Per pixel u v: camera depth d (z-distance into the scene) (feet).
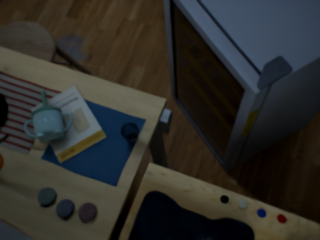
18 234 3.116
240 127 4.220
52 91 3.978
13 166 3.705
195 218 2.984
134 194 5.958
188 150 6.160
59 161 3.682
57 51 5.763
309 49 3.507
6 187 3.632
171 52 5.058
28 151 3.745
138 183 6.018
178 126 6.331
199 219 2.979
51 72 4.071
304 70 3.563
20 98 3.976
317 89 4.472
